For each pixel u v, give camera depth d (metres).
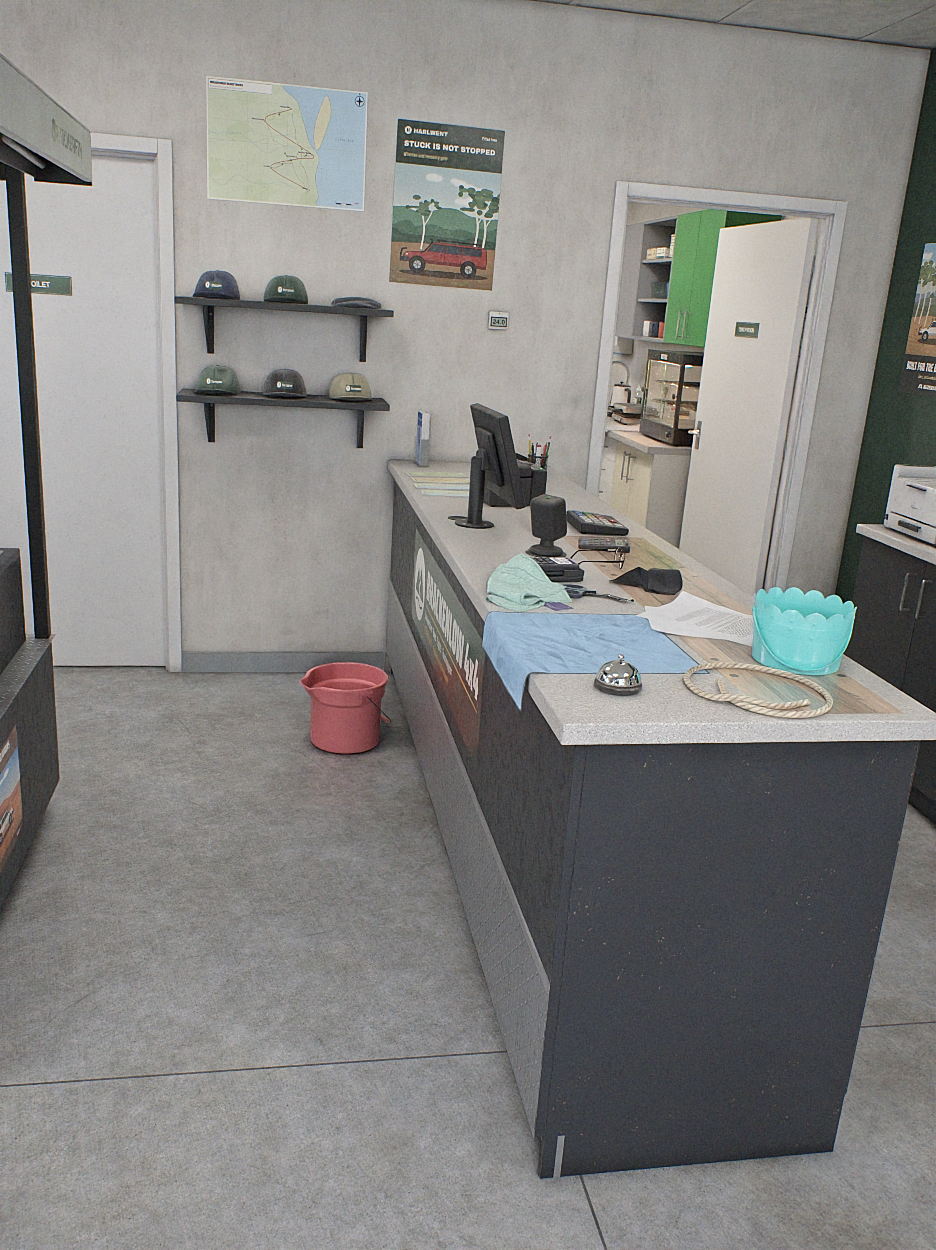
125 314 3.997
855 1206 1.940
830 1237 1.870
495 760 2.291
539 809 1.907
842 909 1.884
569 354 4.292
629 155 4.094
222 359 4.063
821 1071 1.995
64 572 4.254
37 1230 1.781
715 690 1.844
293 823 3.209
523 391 4.306
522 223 4.102
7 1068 2.140
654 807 1.748
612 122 4.045
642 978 1.853
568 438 4.400
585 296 4.231
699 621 2.253
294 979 2.478
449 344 4.196
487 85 3.928
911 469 3.681
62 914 2.672
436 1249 1.795
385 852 3.076
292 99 3.827
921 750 3.480
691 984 1.876
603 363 4.317
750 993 1.906
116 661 4.405
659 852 1.777
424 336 4.169
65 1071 2.142
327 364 4.137
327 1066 2.205
